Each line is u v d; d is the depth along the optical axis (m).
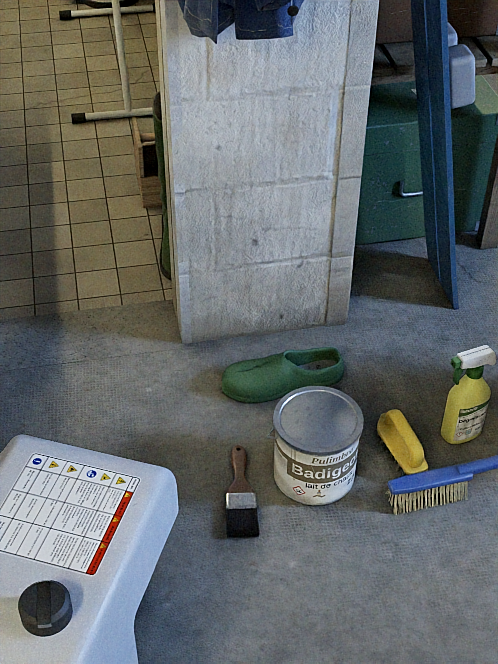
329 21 1.770
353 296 2.352
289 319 2.239
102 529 1.416
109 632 1.360
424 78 2.032
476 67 2.135
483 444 2.017
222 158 1.920
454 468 1.890
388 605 1.742
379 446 2.011
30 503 1.448
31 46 3.268
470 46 2.168
